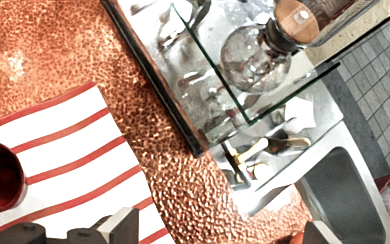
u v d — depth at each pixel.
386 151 2.099
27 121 0.458
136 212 0.137
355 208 0.972
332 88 2.068
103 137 0.491
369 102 2.167
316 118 0.926
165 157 0.514
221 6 0.654
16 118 0.454
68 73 0.502
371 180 0.913
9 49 0.479
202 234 0.496
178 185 0.507
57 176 0.452
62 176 0.454
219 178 0.532
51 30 0.512
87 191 0.460
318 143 0.880
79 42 0.523
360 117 2.088
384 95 2.259
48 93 0.483
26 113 0.461
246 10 0.960
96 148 0.483
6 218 0.406
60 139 0.469
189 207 0.502
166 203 0.493
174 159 0.517
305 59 0.979
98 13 0.549
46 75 0.489
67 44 0.515
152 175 0.499
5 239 0.081
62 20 0.524
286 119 0.839
